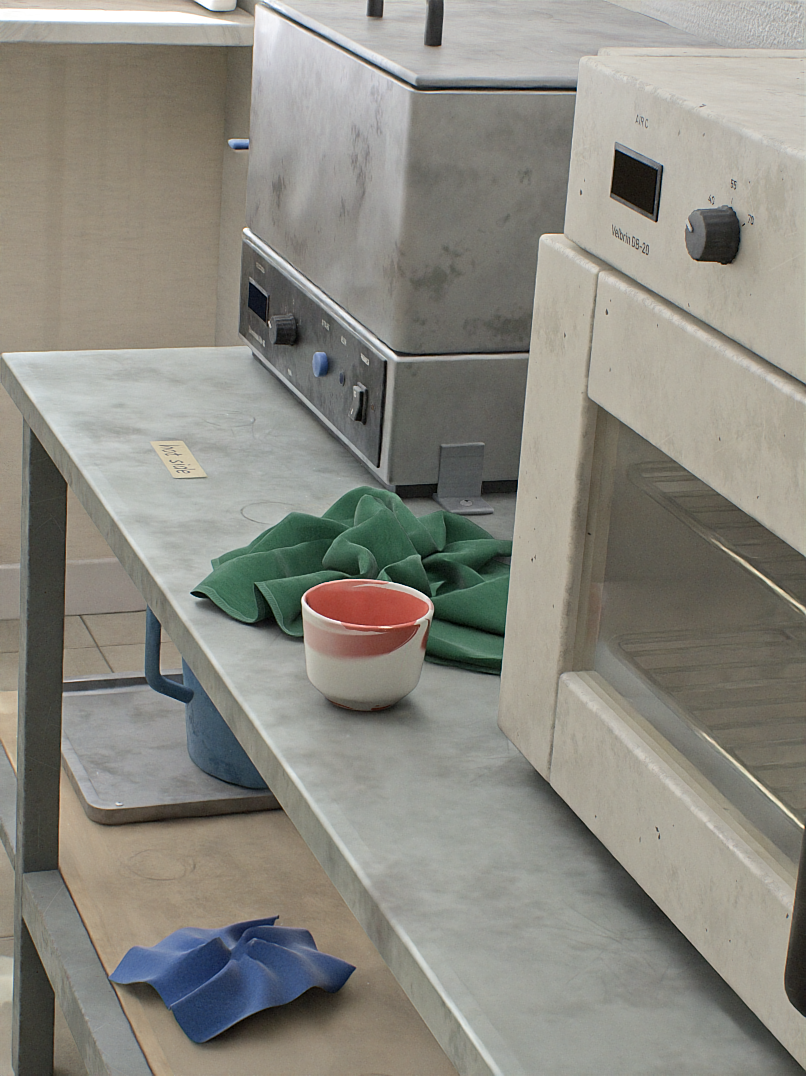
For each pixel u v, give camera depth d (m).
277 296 1.832
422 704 1.336
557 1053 1.014
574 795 1.183
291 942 1.886
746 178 0.993
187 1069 1.759
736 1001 1.063
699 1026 1.042
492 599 1.431
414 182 1.569
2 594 3.026
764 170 0.979
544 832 1.202
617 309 1.110
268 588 1.416
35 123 2.856
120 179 2.912
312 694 1.339
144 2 2.823
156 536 1.552
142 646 2.994
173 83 2.894
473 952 1.088
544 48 1.686
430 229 1.581
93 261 2.935
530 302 1.622
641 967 1.085
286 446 1.740
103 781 2.173
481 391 1.632
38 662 1.961
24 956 2.046
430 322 1.603
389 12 1.796
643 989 1.068
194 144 2.927
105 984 1.862
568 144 1.593
